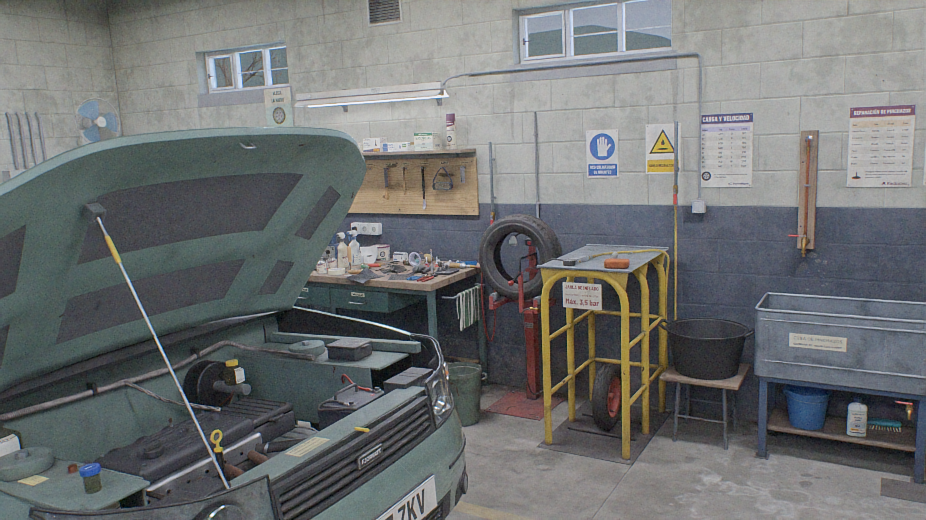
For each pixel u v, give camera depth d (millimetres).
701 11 4144
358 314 5794
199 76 6244
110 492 1872
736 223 4247
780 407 4303
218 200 2427
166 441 2281
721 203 4269
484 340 5174
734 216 4246
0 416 2326
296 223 2872
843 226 3973
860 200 3911
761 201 4159
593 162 4609
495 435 4360
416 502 2328
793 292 4157
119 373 2716
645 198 4489
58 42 6285
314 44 5553
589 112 4571
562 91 4635
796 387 3995
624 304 3803
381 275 4843
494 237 4634
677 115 4308
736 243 4266
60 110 6327
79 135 6485
